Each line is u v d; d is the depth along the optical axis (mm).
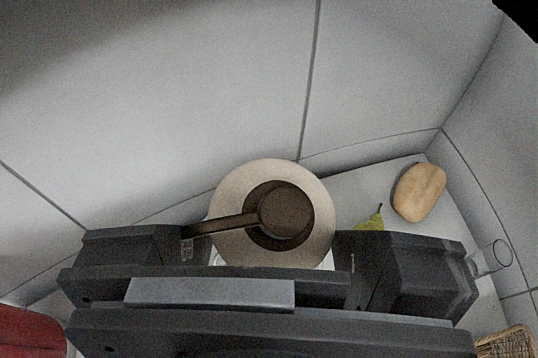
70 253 424
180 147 293
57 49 139
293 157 365
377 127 320
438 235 380
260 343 66
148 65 180
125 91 200
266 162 138
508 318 363
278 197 100
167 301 73
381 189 400
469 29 112
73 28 126
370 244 92
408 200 352
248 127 288
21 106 174
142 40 154
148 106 224
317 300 74
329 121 298
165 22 143
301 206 100
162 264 100
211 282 73
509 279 333
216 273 74
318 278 68
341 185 413
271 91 238
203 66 194
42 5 99
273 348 67
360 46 180
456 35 132
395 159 394
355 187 409
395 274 73
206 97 231
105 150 261
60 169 262
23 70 144
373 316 67
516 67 111
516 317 342
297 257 147
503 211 290
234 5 136
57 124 207
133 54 165
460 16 98
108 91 194
